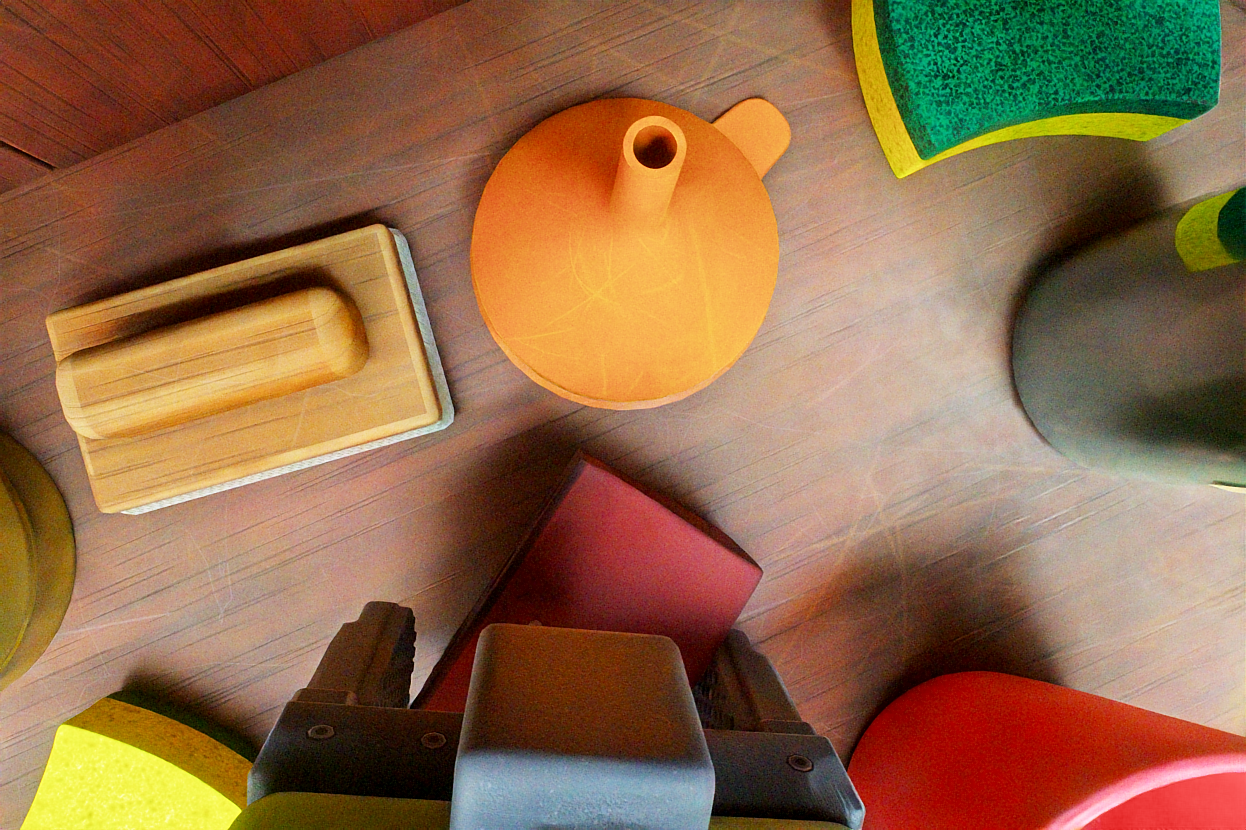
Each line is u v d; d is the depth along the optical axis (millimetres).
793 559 234
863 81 234
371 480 230
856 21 233
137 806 199
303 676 228
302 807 111
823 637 234
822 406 236
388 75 232
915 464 236
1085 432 211
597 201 184
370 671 160
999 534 237
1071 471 238
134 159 229
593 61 235
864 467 236
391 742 128
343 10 211
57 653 225
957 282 238
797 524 235
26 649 214
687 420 234
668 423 234
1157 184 241
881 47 217
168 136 229
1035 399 226
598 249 186
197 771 202
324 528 229
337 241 210
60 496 225
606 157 193
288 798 113
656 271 189
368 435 210
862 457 236
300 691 147
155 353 184
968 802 160
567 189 193
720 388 234
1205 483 192
